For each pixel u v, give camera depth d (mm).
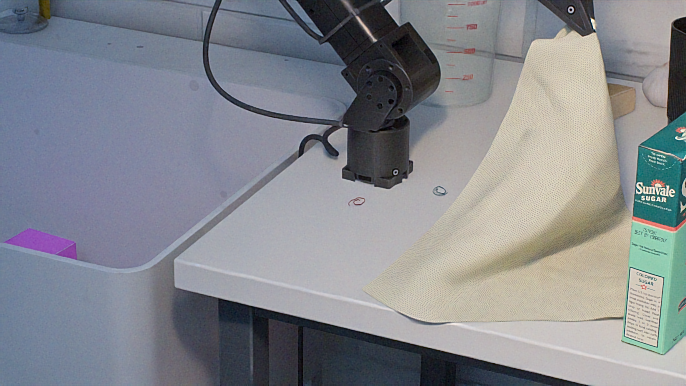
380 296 1441
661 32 1894
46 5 2209
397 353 2215
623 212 1554
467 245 1434
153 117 2079
